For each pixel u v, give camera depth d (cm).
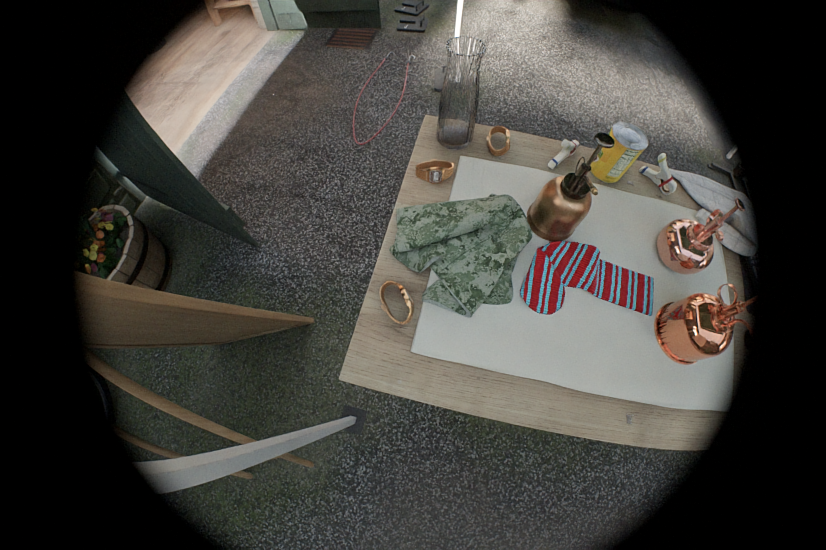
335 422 82.7
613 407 43.2
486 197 55.6
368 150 159.9
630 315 48.7
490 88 181.4
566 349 46.6
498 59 195.1
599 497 95.7
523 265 52.5
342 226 140.9
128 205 140.0
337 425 81.2
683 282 51.1
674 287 50.7
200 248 136.7
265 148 161.7
